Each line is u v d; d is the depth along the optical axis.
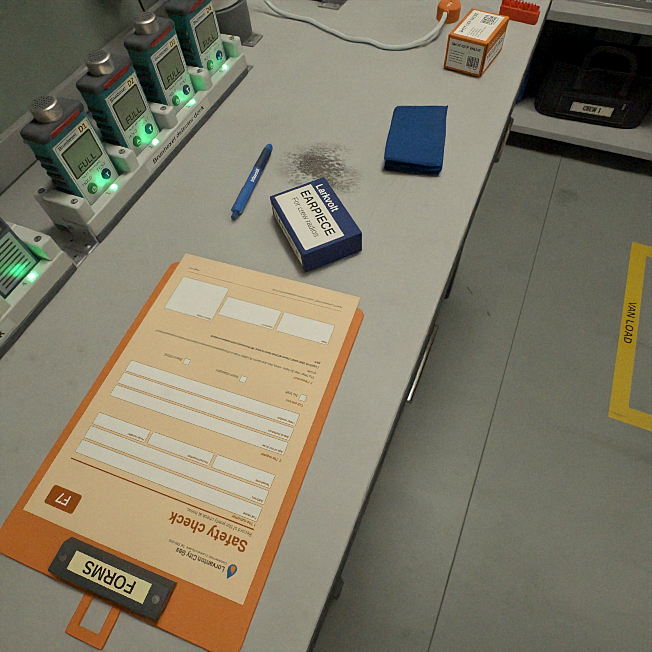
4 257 0.471
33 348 0.490
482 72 0.687
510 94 0.668
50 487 0.409
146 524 0.389
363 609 1.122
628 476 1.243
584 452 1.283
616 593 1.107
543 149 1.925
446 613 1.107
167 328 0.489
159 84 0.593
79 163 0.519
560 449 1.291
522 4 0.748
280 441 0.419
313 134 0.646
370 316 0.487
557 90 1.747
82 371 0.473
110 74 0.521
